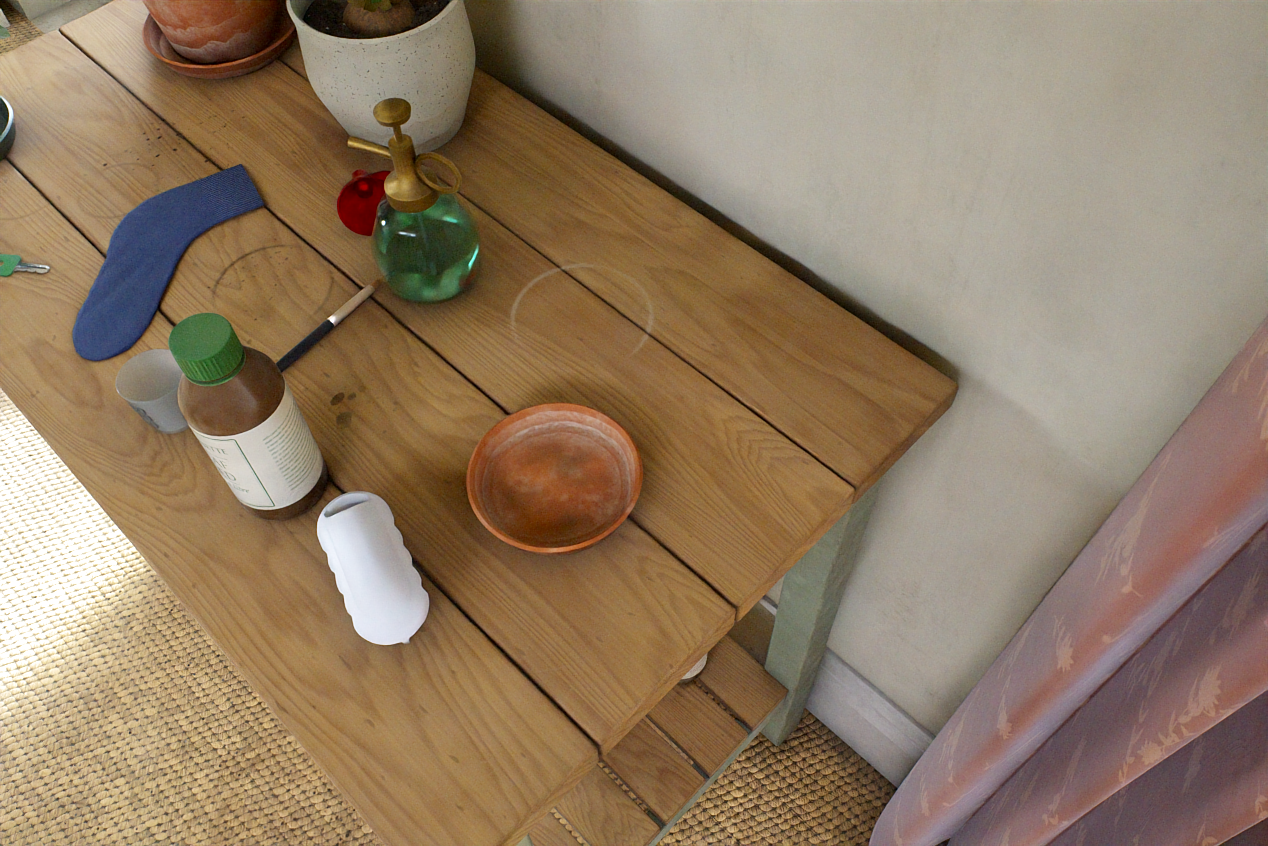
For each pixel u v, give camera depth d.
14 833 1.355
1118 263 0.635
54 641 1.505
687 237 0.868
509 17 0.950
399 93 0.844
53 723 1.437
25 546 1.594
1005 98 0.621
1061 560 0.855
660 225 0.876
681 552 0.701
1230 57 0.513
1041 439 0.783
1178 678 0.651
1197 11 0.511
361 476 0.740
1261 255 0.565
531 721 0.638
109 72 1.006
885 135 0.708
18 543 1.597
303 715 0.642
